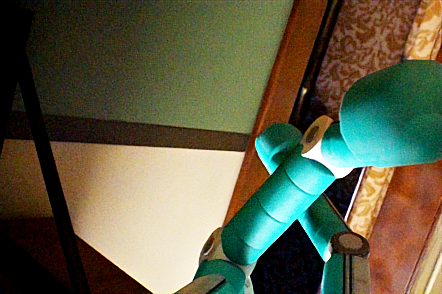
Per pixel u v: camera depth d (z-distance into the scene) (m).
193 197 0.586
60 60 0.397
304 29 0.617
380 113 0.110
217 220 0.639
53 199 0.314
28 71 0.339
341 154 0.131
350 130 0.121
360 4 2.202
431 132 0.105
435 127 0.105
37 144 0.324
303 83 2.334
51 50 0.388
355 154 0.125
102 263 0.385
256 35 0.569
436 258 1.657
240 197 0.639
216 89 0.550
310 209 0.200
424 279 1.631
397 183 1.505
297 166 0.144
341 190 2.230
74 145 0.436
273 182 0.149
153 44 0.462
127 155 0.487
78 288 0.300
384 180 1.546
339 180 2.235
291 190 0.146
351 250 0.177
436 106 0.106
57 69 0.397
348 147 0.126
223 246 0.159
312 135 0.142
